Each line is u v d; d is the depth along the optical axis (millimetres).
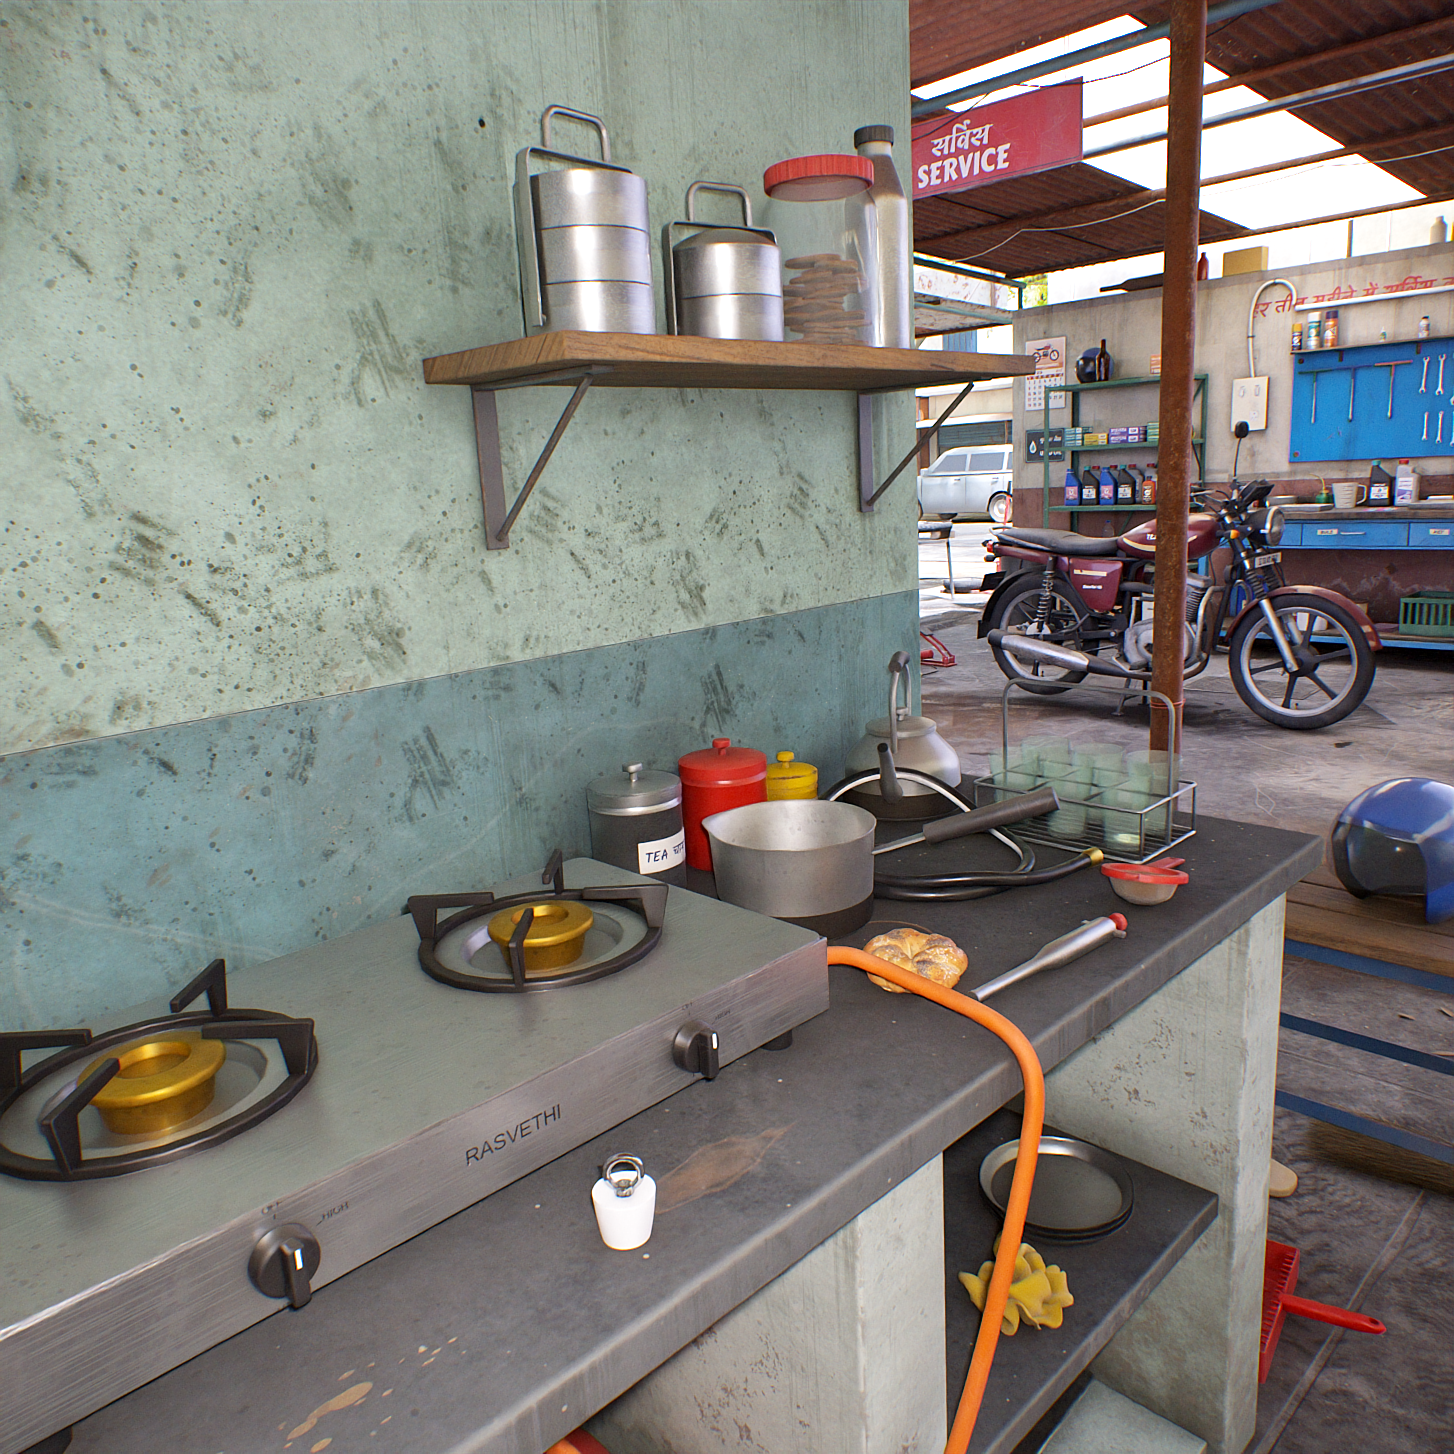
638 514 1236
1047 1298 1132
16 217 807
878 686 1570
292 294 949
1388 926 1846
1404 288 6162
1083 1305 1145
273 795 990
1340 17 3767
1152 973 980
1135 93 4437
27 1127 646
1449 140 5101
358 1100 655
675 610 1290
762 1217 666
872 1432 812
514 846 1175
